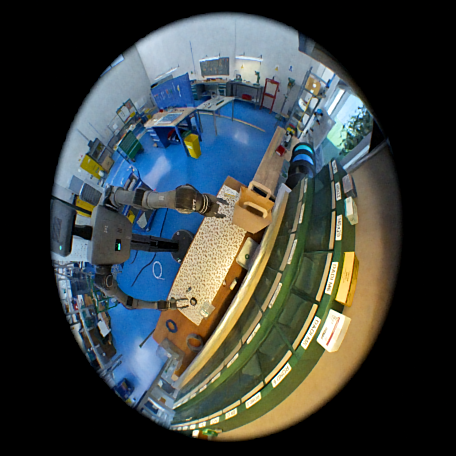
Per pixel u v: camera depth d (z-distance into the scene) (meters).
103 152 2.033
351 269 0.084
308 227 0.290
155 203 0.279
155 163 2.136
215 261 0.755
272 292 0.294
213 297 0.698
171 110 1.361
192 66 1.637
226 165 1.990
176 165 2.053
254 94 2.430
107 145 2.254
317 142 0.534
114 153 2.904
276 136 1.056
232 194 0.822
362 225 0.100
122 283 1.472
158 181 1.985
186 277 0.731
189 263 0.754
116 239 0.304
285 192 0.553
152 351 1.109
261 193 0.986
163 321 0.634
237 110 2.617
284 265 0.307
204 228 0.808
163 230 1.737
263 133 2.266
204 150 2.114
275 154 0.971
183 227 1.740
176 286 0.714
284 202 0.539
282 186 0.562
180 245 1.419
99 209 0.196
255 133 2.255
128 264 1.585
